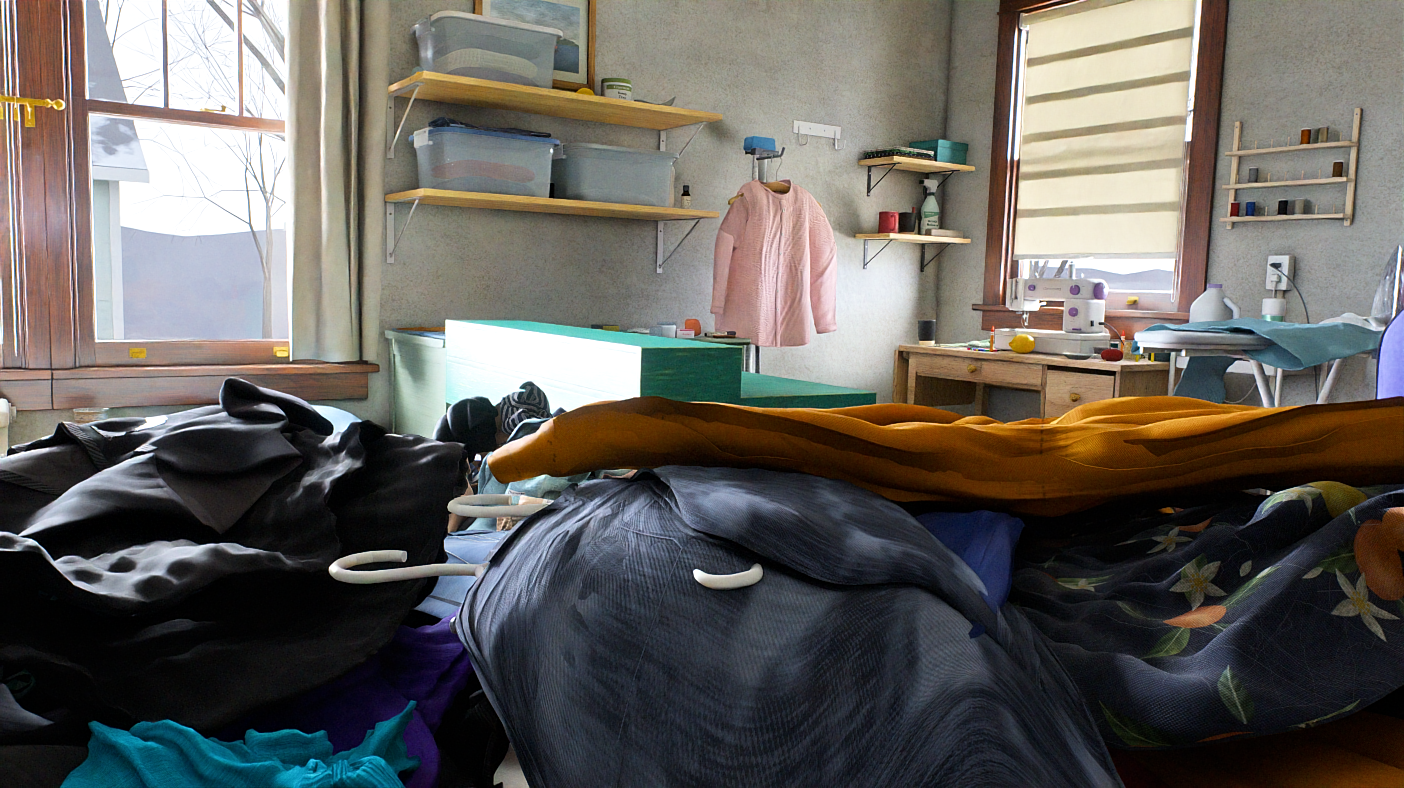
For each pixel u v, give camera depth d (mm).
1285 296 3560
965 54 4684
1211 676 475
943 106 4769
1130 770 520
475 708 722
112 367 2997
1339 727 487
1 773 503
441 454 785
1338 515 612
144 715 610
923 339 4283
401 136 3392
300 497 770
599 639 503
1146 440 680
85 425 948
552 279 3749
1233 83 3683
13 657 549
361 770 491
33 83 2803
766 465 762
